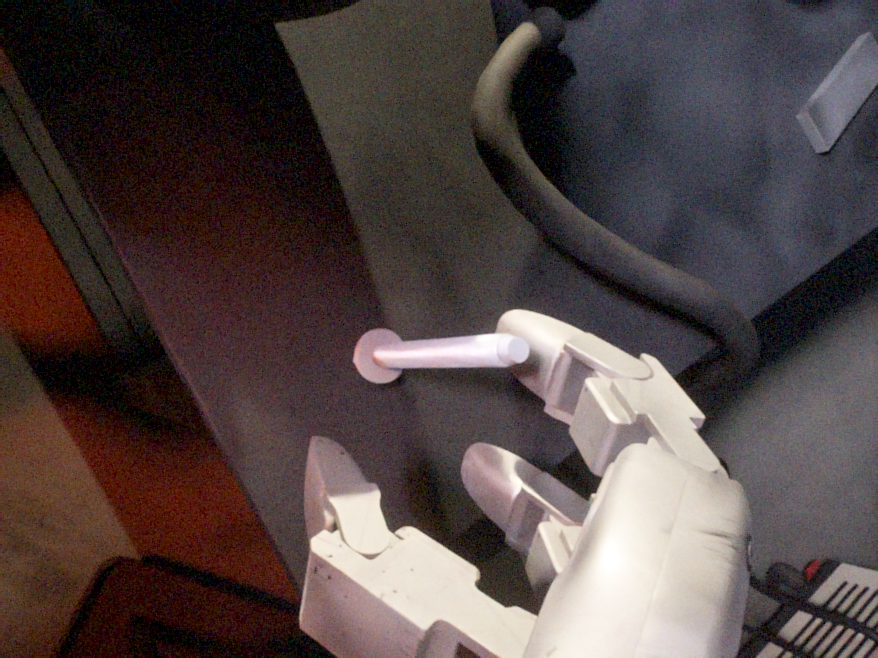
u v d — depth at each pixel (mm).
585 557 161
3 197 1016
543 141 362
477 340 233
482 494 276
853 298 1916
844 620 1264
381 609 168
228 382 285
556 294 362
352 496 195
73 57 264
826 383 1848
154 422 1096
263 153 295
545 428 355
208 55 287
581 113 374
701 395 1638
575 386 247
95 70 267
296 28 304
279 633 1080
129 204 271
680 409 213
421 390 324
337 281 308
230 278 287
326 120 309
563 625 150
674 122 405
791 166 451
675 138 405
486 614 169
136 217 272
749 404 1711
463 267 337
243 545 1150
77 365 1050
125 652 982
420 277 327
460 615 167
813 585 1562
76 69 264
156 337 908
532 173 316
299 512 296
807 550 1786
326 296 305
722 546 162
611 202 381
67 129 262
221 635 1041
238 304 288
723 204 421
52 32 261
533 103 360
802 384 1804
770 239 439
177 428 1111
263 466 290
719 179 420
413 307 324
